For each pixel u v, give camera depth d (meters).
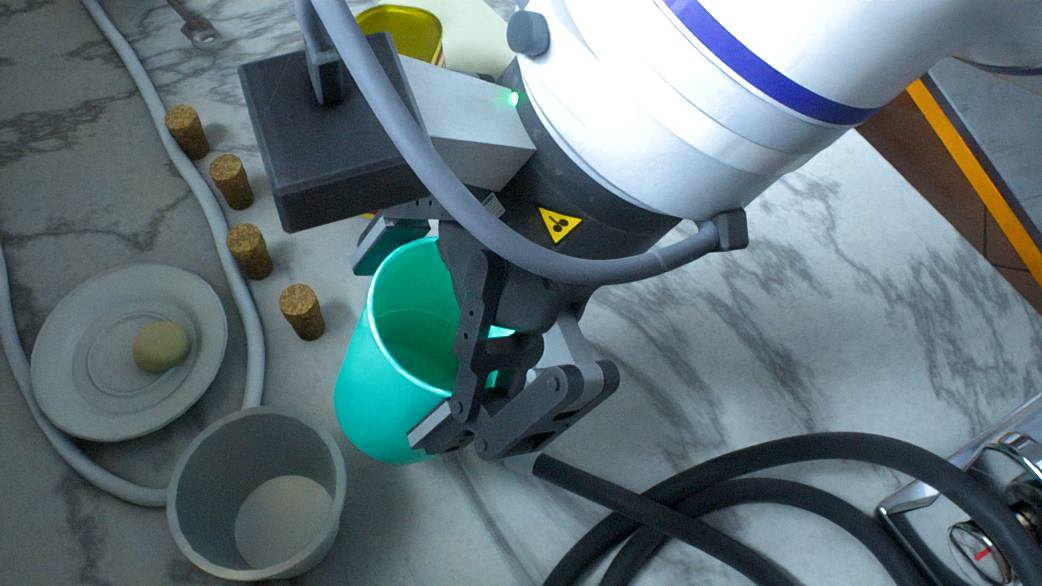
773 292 0.557
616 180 0.264
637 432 0.517
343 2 0.211
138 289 0.564
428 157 0.216
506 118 0.280
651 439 0.515
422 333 0.484
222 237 0.584
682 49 0.232
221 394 0.541
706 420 0.519
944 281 0.555
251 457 0.495
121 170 0.628
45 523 0.507
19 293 0.583
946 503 0.412
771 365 0.534
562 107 0.260
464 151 0.266
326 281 0.576
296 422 0.473
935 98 0.746
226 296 0.574
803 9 0.214
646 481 0.503
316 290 0.573
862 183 0.593
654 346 0.543
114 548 0.498
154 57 0.680
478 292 0.336
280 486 0.510
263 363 0.543
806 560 0.478
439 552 0.489
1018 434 0.360
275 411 0.473
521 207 0.295
